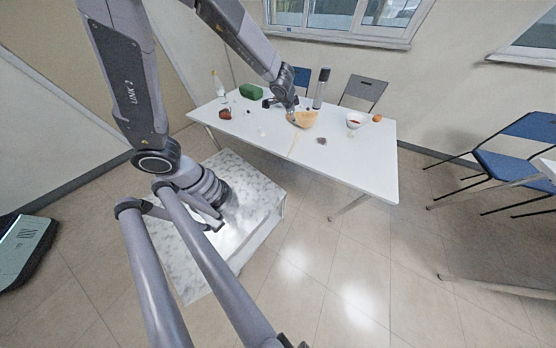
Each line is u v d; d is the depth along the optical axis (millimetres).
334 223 1155
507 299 873
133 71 196
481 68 1065
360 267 962
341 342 744
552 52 898
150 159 303
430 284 912
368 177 596
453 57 1092
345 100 1738
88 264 935
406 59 1224
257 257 985
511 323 806
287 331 764
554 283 932
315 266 959
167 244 505
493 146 1365
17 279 814
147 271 106
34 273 897
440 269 967
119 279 888
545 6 810
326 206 1253
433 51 1118
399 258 1003
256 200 628
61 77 1011
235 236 528
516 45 952
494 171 986
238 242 515
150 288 98
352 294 870
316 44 1464
